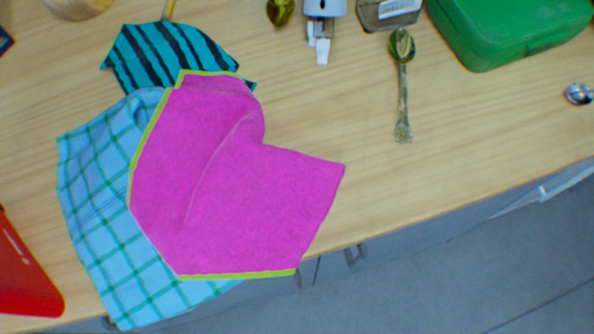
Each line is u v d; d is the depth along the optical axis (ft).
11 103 1.666
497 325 4.052
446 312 4.122
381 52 1.708
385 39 1.730
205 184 1.355
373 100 1.631
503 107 1.617
